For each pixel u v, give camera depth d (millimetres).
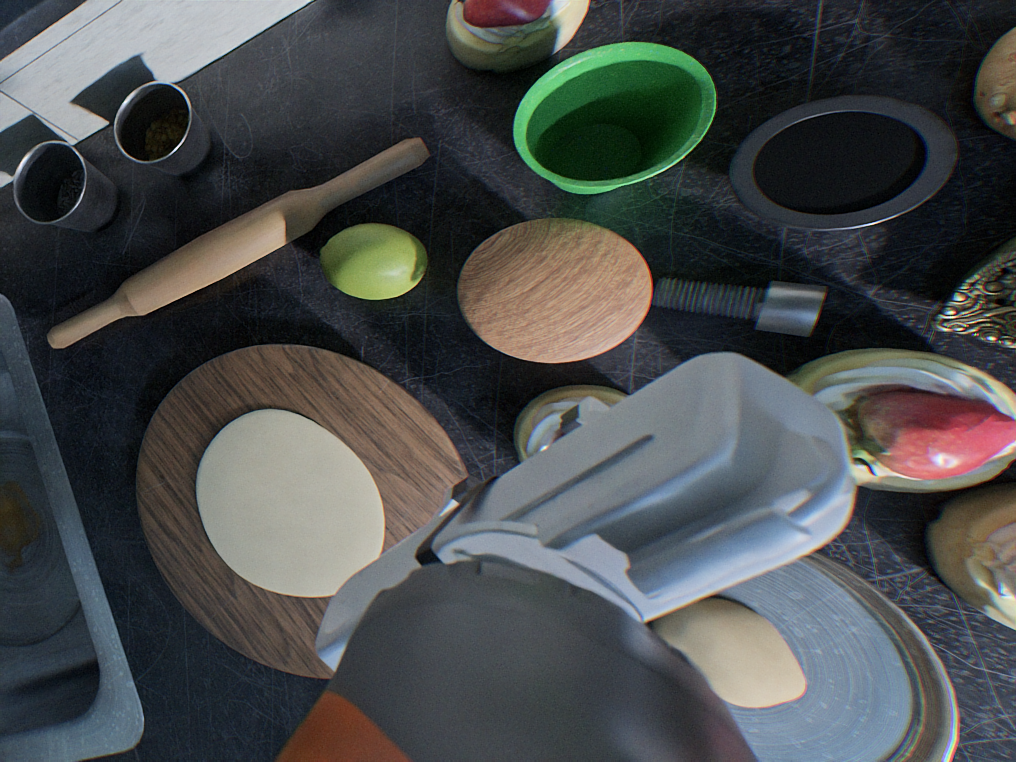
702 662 541
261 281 708
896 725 525
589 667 241
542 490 340
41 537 999
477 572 283
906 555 527
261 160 718
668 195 586
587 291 543
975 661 515
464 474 595
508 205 627
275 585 645
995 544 483
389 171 640
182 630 718
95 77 711
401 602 281
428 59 662
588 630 254
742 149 548
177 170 720
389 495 614
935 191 512
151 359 752
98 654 754
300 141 703
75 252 803
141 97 696
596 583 315
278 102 716
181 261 704
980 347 522
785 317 533
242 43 740
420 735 216
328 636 382
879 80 549
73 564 773
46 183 763
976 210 527
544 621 255
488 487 379
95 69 699
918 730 520
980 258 525
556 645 247
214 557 673
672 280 571
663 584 280
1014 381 516
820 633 538
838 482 260
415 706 228
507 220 626
